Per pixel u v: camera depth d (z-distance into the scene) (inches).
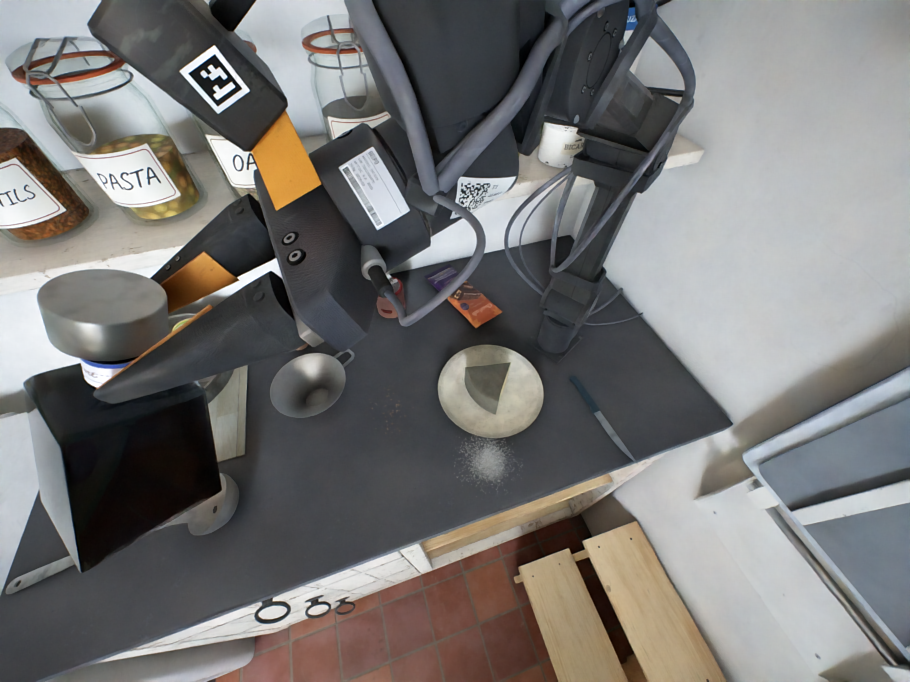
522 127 7.12
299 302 5.05
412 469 22.70
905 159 14.42
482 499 21.59
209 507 21.29
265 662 43.64
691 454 29.44
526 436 24.01
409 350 28.39
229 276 7.42
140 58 3.64
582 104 7.39
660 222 26.60
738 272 21.99
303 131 22.68
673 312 27.55
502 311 30.13
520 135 7.32
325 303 5.11
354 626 45.71
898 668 17.80
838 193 16.63
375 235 5.98
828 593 21.43
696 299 25.31
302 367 25.36
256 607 26.04
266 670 43.20
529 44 5.70
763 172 19.34
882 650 18.41
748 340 22.46
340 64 14.28
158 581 19.12
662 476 33.62
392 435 24.08
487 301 30.29
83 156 14.22
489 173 6.27
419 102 4.96
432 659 43.77
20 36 16.24
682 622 33.63
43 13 15.95
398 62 4.19
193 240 7.13
